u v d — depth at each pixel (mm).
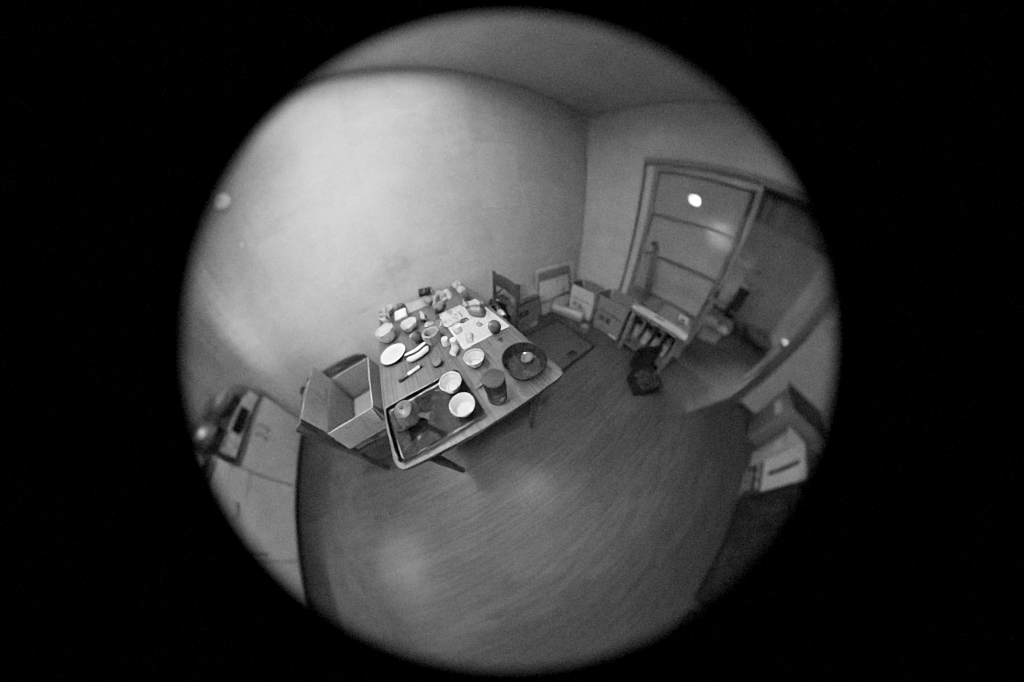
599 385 1436
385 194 783
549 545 631
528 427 1231
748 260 1297
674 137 589
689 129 457
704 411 1032
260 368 662
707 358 1455
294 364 881
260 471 406
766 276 1102
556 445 1108
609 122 884
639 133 775
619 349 1726
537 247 1762
